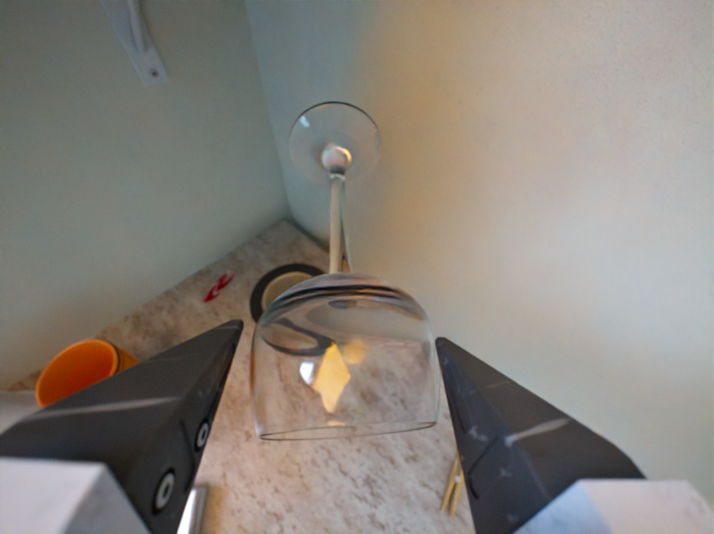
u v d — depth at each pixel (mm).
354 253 434
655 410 213
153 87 272
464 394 85
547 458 58
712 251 138
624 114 134
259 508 287
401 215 300
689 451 211
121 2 220
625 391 223
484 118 182
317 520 284
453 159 216
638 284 172
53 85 224
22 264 281
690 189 132
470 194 224
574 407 277
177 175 339
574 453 60
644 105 127
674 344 176
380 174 287
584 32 128
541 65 146
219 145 354
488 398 75
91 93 243
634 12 114
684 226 141
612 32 121
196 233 408
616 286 183
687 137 123
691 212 136
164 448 53
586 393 255
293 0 237
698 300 154
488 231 232
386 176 282
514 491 60
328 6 217
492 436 69
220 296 426
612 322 199
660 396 204
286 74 302
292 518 284
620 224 161
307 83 286
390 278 398
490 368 91
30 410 316
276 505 289
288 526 280
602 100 137
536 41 142
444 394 357
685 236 143
